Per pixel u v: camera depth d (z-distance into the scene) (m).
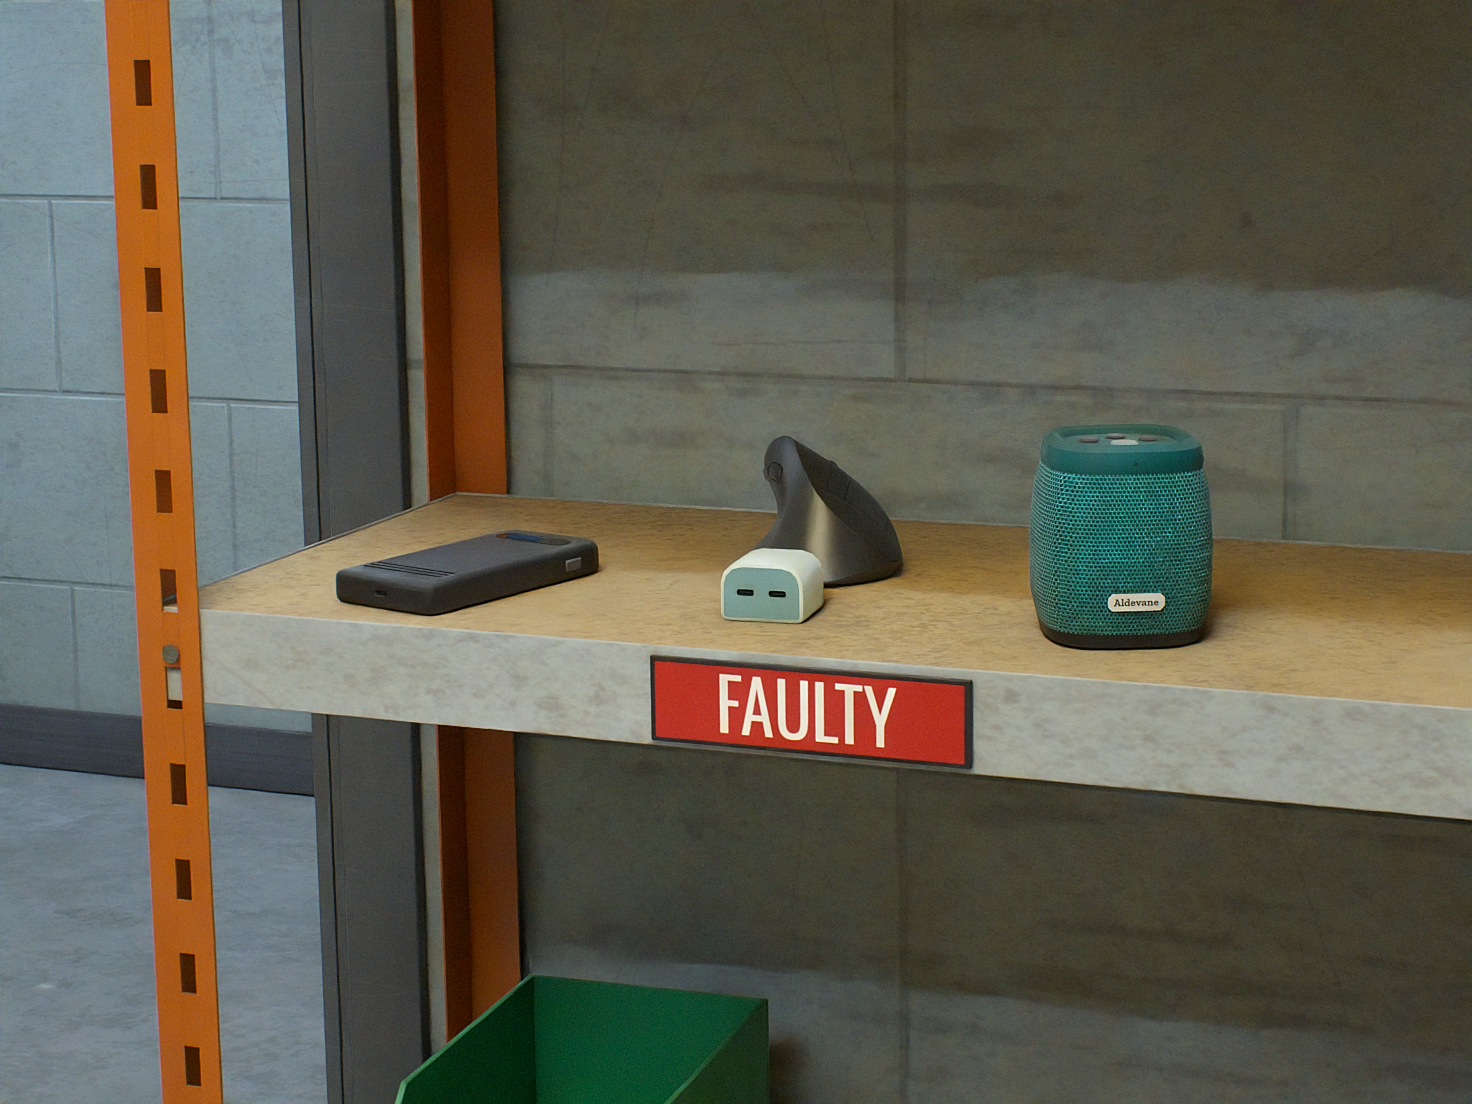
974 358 1.624
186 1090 1.475
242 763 3.290
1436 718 1.201
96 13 3.196
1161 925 1.642
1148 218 1.573
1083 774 1.264
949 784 1.676
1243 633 1.344
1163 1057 1.656
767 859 1.729
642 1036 1.686
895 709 1.288
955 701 1.277
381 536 1.612
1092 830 1.648
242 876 2.974
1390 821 1.581
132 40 1.377
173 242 1.388
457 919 1.783
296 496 3.209
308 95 1.750
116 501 3.301
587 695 1.350
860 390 1.653
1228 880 1.622
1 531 3.369
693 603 1.426
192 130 3.176
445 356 1.725
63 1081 2.419
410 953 1.822
